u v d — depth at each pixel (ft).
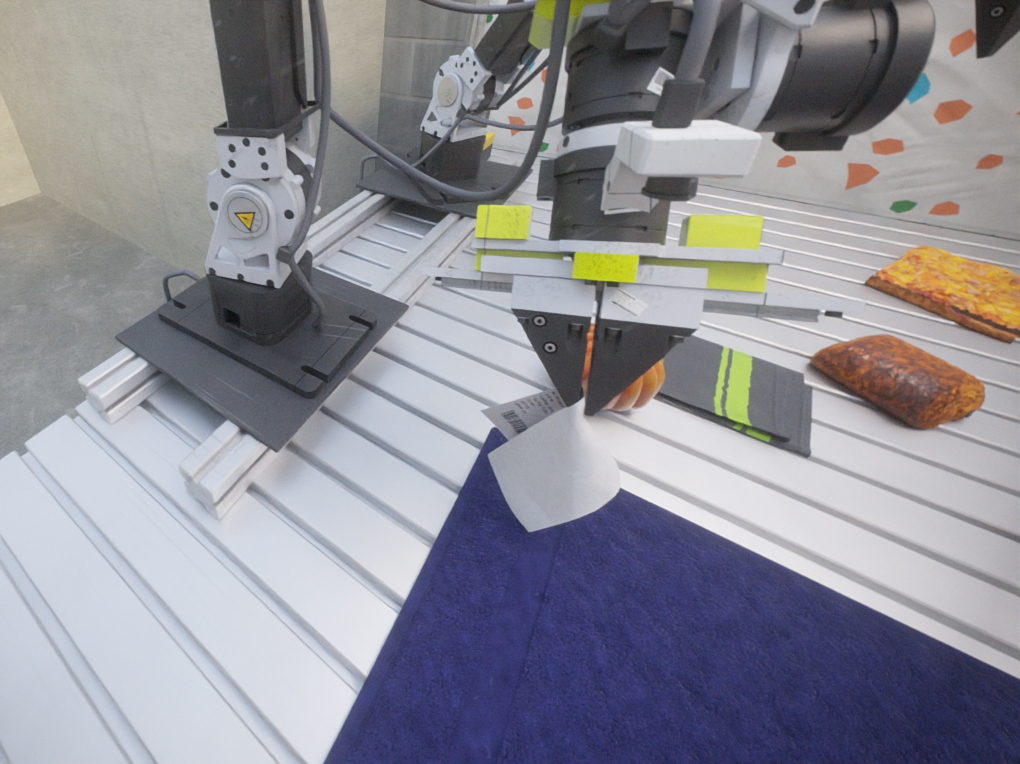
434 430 1.361
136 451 1.343
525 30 1.805
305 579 1.046
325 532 1.130
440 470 1.254
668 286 0.759
